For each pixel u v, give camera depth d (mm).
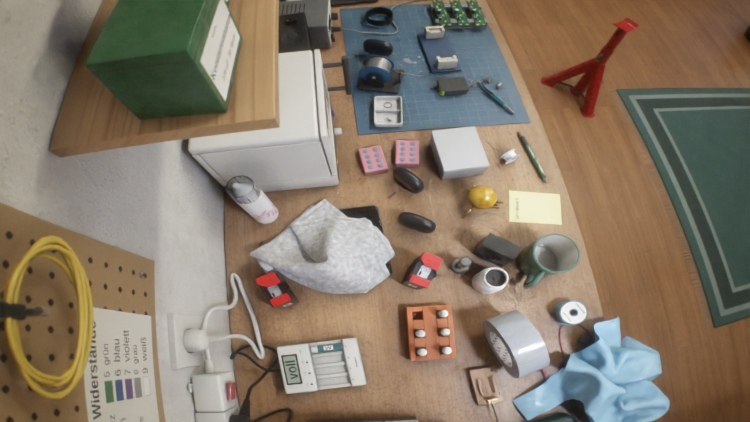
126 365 348
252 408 655
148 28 251
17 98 274
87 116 324
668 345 1388
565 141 1725
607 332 687
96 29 369
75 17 348
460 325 715
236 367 683
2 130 258
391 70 913
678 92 1848
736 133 1761
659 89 1850
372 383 676
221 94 306
